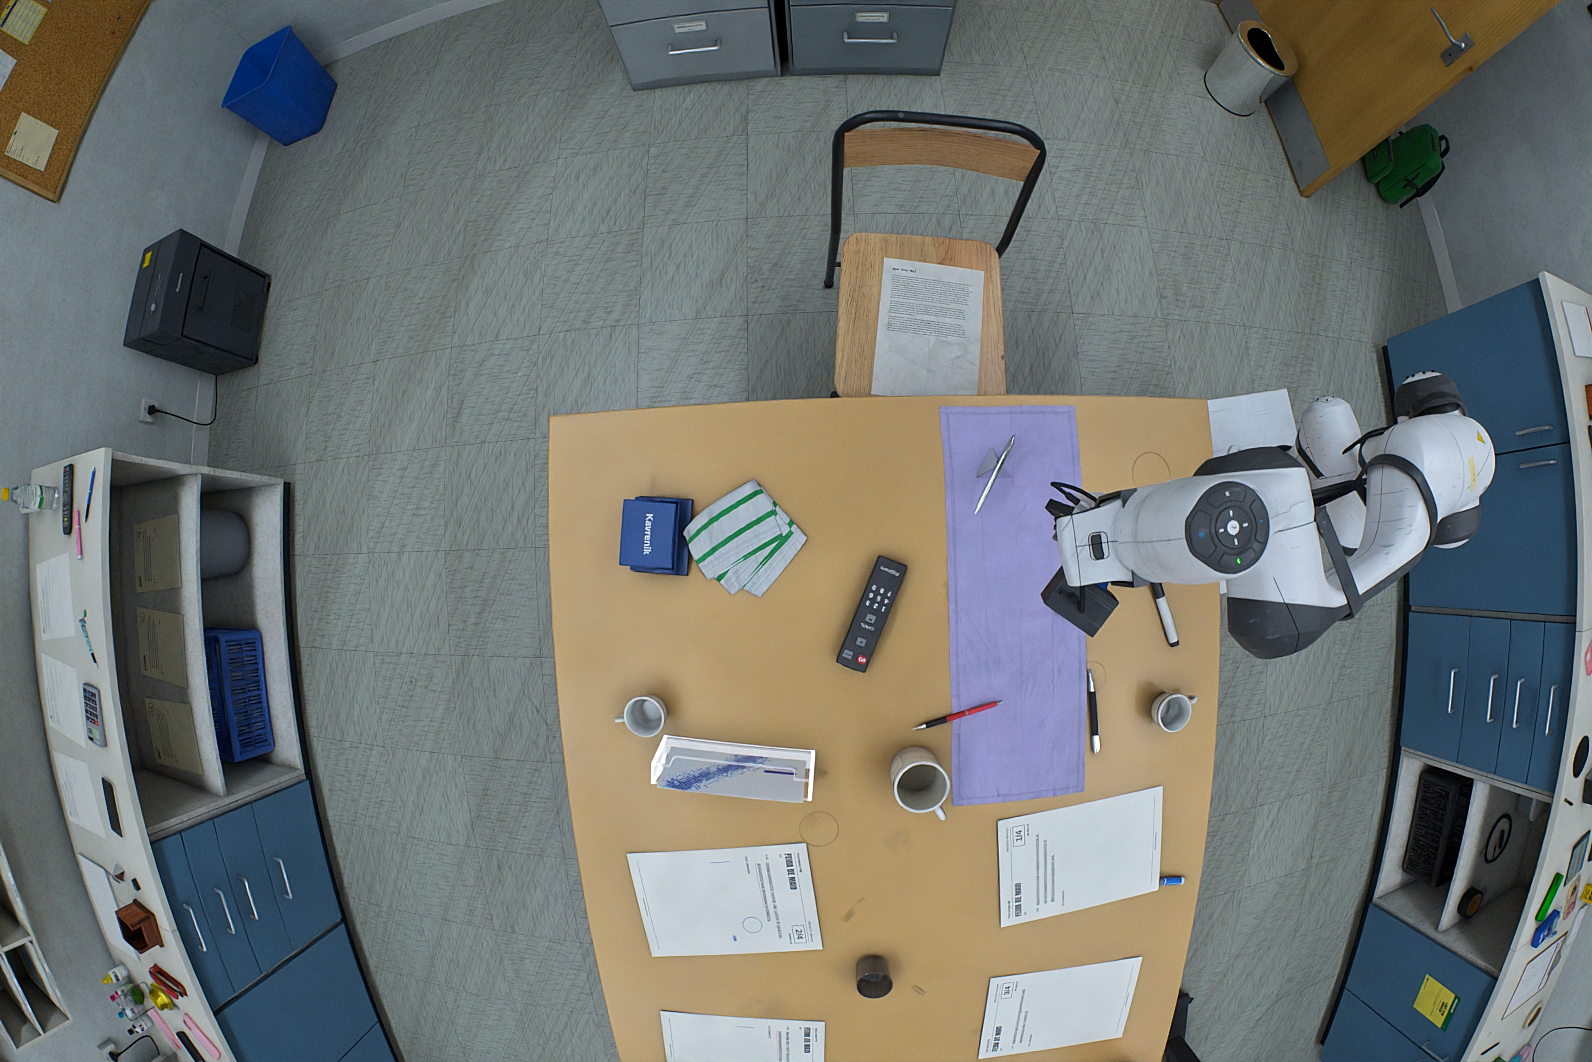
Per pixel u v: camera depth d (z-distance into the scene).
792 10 1.536
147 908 0.897
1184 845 1.055
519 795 1.807
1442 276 1.854
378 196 1.876
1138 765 1.061
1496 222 1.460
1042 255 1.864
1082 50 1.895
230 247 1.821
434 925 1.787
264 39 1.461
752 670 1.067
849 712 1.064
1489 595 1.341
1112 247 1.866
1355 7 1.199
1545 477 1.095
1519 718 1.158
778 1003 1.044
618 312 1.856
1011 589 1.070
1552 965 0.877
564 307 1.857
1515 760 1.144
